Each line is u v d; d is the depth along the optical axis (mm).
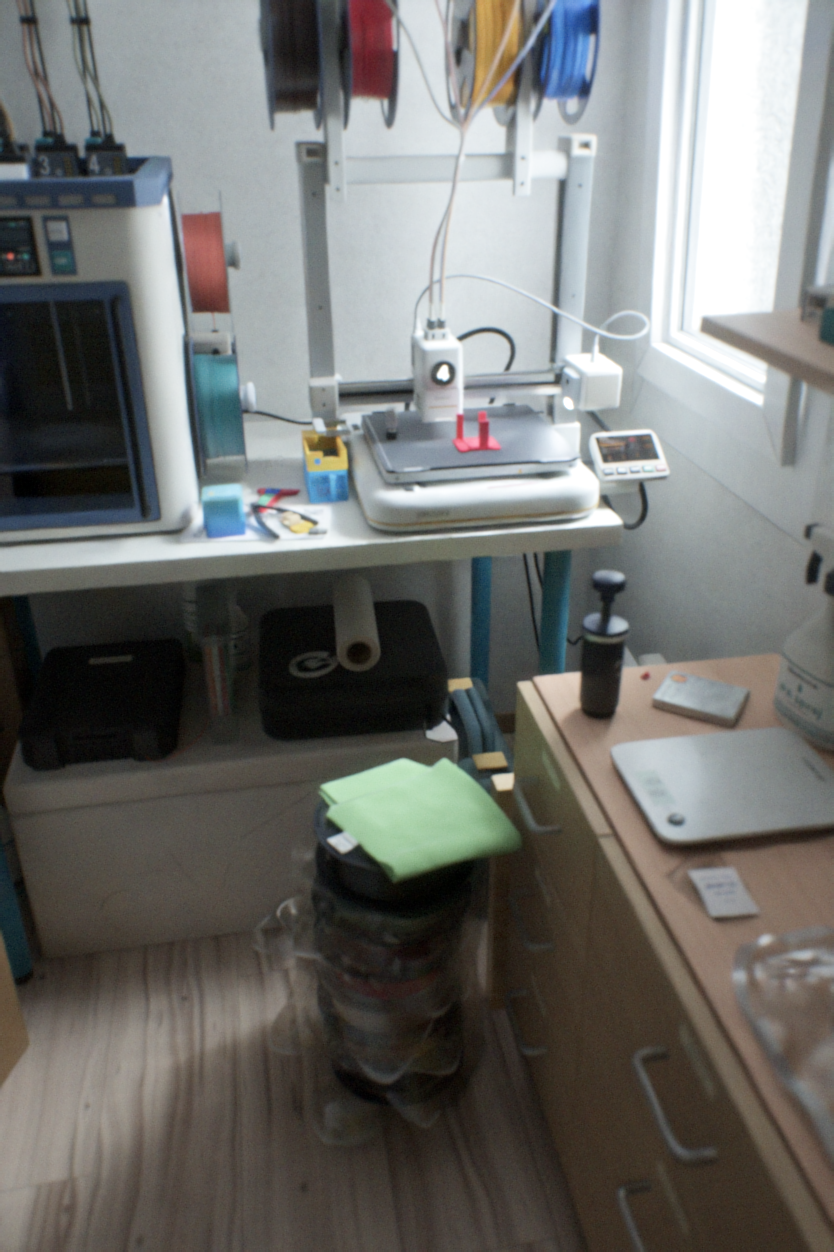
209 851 1646
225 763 1580
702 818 1017
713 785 1065
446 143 1706
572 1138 1244
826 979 857
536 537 1380
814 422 1235
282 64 1301
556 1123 1309
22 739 1546
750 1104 760
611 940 1015
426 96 1669
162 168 1336
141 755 1575
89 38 1456
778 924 913
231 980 1645
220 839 1639
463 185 1739
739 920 917
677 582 1675
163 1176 1354
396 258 1774
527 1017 1417
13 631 1721
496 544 1375
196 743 1626
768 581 1378
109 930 1684
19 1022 1506
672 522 1674
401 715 1623
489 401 1786
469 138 1708
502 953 1530
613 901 997
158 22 1564
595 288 1857
